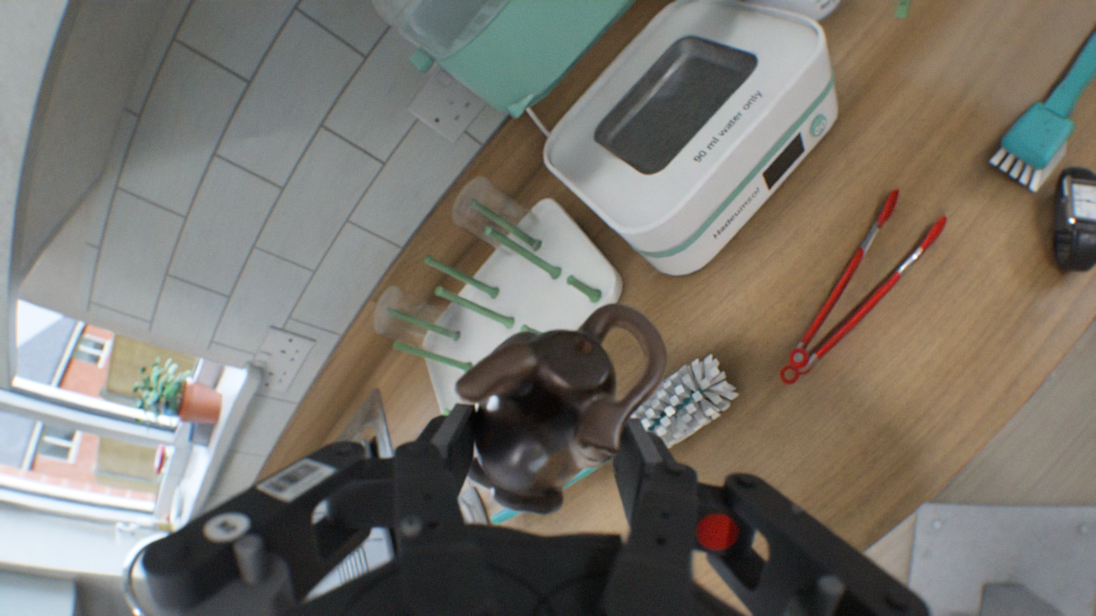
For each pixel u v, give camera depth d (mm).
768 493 92
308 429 767
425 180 565
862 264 304
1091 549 480
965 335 238
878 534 239
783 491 294
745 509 88
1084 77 172
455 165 570
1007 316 220
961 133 267
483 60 197
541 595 59
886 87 321
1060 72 207
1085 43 190
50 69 107
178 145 373
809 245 338
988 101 253
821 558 66
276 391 685
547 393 122
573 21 197
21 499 663
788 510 84
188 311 506
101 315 431
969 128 262
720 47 355
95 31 172
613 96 427
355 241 576
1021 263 219
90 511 828
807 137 336
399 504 69
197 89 348
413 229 609
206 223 448
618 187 381
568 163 437
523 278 554
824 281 322
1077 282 187
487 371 116
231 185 437
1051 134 188
